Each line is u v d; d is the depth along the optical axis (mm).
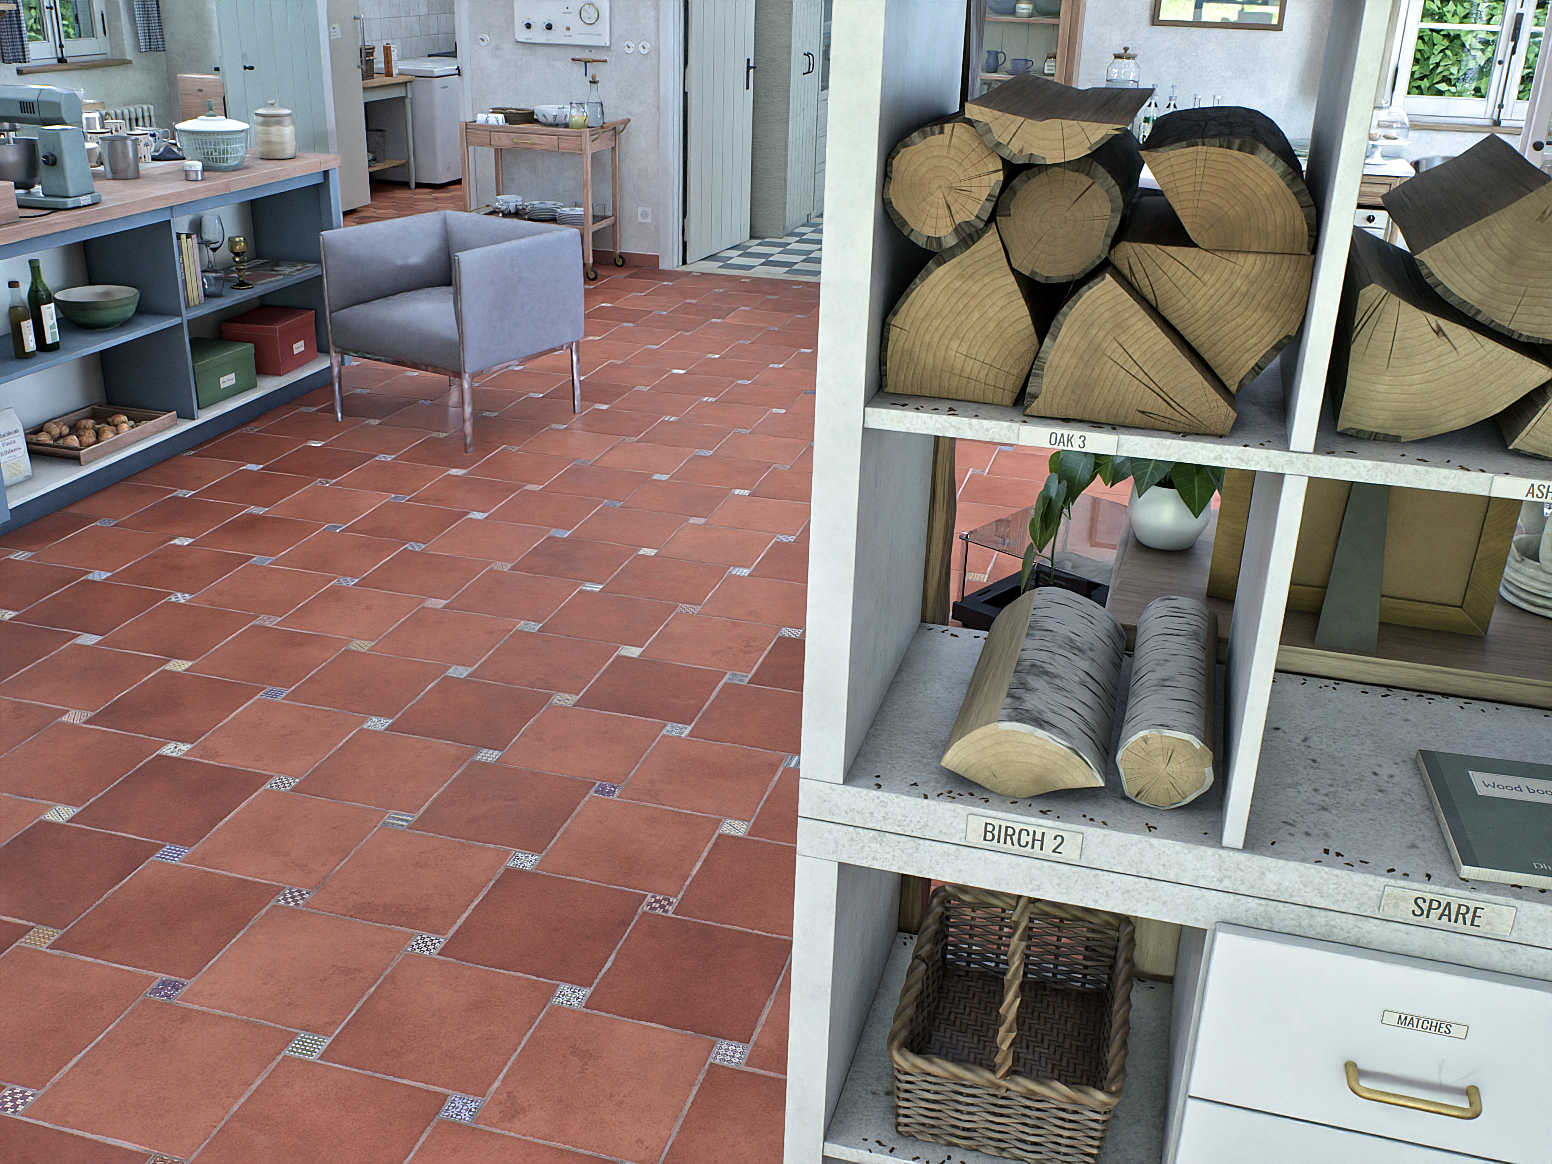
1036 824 1359
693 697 3783
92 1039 2562
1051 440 1225
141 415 5326
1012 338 1253
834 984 1506
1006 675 1465
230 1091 2456
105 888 2964
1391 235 7132
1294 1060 1353
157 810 3231
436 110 11025
